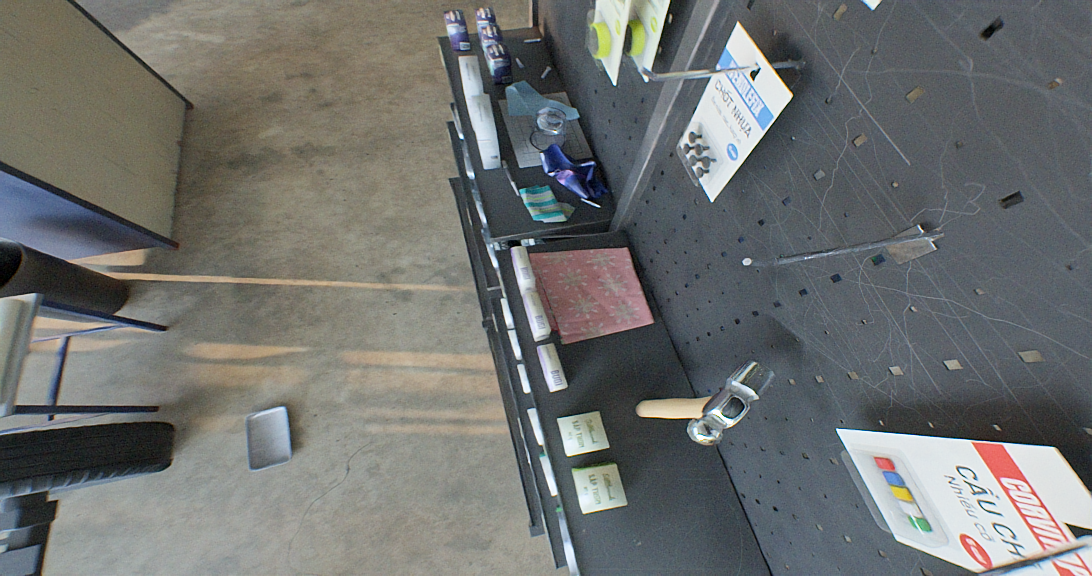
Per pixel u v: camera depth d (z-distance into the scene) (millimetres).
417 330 1754
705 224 580
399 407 1618
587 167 986
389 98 2330
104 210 1573
